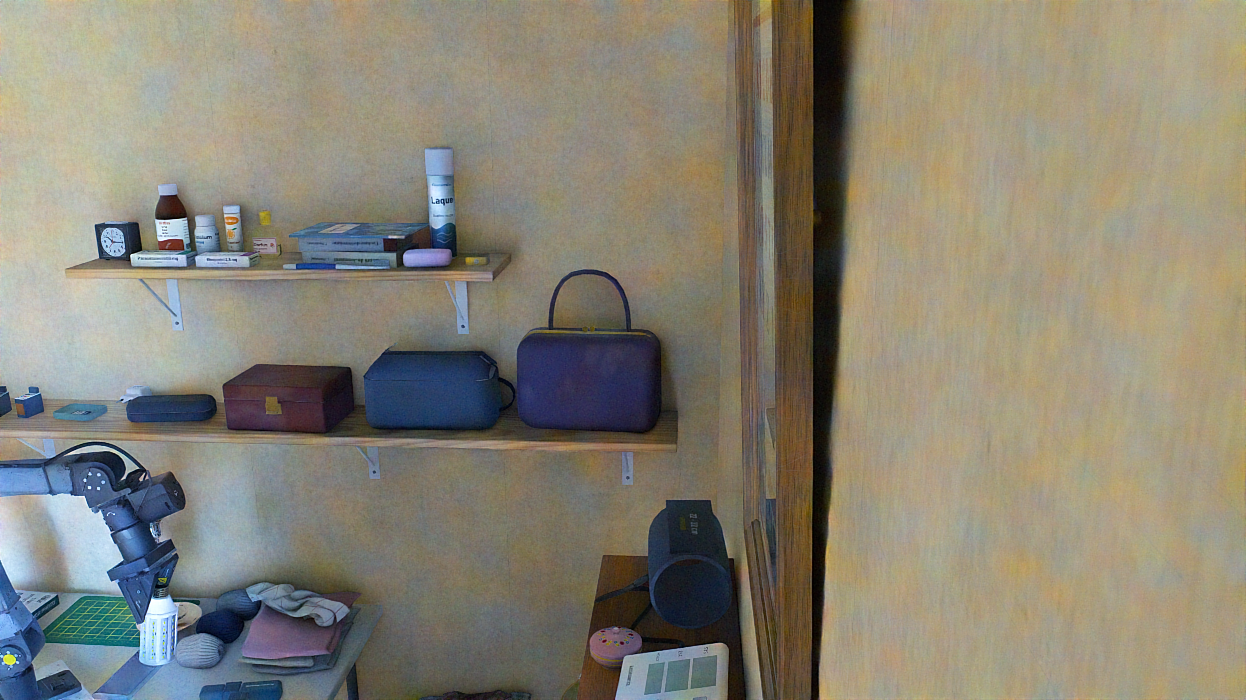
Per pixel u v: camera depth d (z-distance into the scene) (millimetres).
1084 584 158
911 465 282
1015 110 195
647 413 1777
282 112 1820
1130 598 141
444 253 1712
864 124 365
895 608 300
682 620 1100
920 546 269
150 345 1965
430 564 2058
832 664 424
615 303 1879
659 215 1827
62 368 1992
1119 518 146
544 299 1886
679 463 1960
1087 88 159
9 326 1974
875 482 335
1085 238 160
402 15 1759
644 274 1860
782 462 434
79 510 2080
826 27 470
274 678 1812
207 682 1799
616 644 1009
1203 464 122
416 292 1899
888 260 318
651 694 910
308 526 2053
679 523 1134
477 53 1769
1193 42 125
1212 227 120
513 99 1787
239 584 2103
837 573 415
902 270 297
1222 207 118
